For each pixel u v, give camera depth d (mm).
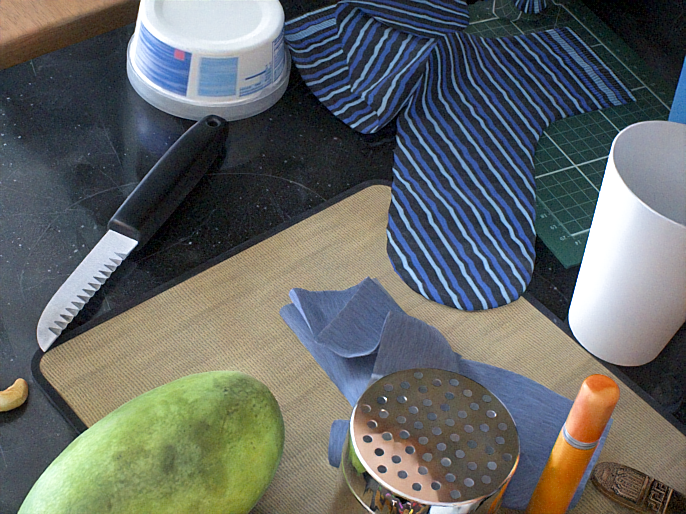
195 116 808
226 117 809
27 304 693
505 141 817
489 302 717
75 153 780
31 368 659
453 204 770
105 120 804
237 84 800
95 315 692
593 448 514
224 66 789
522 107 843
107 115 807
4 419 639
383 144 811
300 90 841
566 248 757
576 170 807
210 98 802
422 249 741
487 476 517
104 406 647
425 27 889
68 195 754
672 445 659
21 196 750
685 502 625
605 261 657
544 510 545
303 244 739
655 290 644
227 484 562
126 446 563
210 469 561
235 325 692
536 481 629
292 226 748
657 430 665
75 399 648
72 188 759
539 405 668
